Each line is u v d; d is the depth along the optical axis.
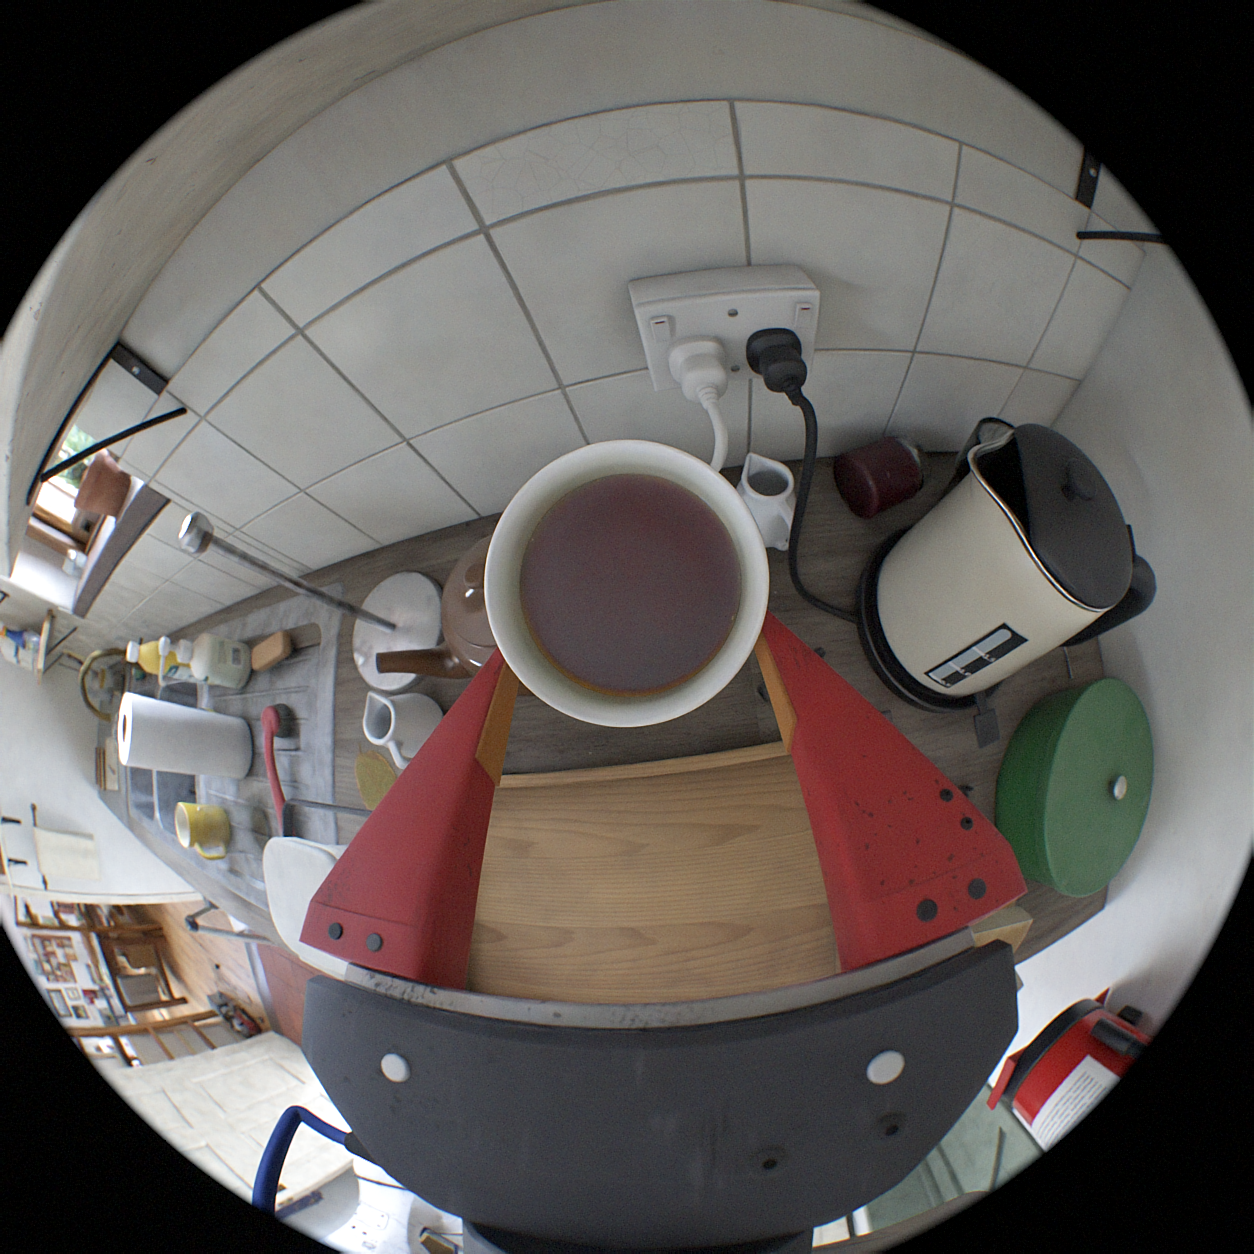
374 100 0.060
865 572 0.341
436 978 0.063
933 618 0.242
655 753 0.366
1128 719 0.172
